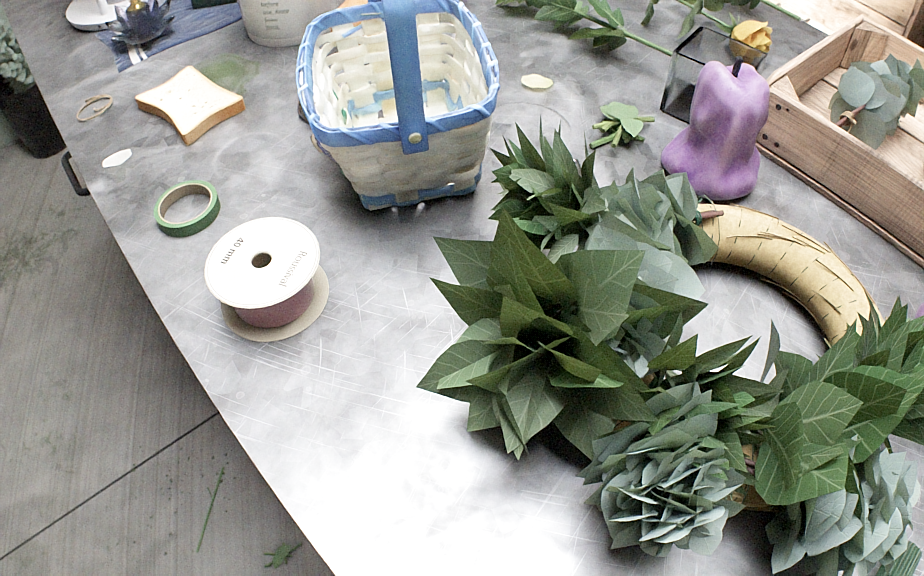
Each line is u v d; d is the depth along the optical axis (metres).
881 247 0.539
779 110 0.571
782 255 0.480
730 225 0.491
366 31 0.578
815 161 0.567
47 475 1.306
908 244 0.524
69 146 0.636
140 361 1.511
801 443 0.301
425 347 0.475
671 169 0.577
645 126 0.640
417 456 0.421
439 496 0.403
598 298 0.348
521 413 0.368
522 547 0.382
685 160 0.564
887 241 0.544
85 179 0.599
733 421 0.340
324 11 0.731
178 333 0.481
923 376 0.300
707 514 0.311
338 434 0.430
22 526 1.222
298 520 0.391
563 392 0.361
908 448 0.412
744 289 0.508
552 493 0.404
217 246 0.479
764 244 0.485
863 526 0.284
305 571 1.206
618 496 0.319
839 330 0.442
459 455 0.421
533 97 0.669
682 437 0.325
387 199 0.540
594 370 0.321
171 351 1.531
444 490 0.406
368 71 0.608
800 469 0.310
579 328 0.374
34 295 1.641
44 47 0.790
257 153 0.615
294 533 1.255
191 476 1.326
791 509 0.321
